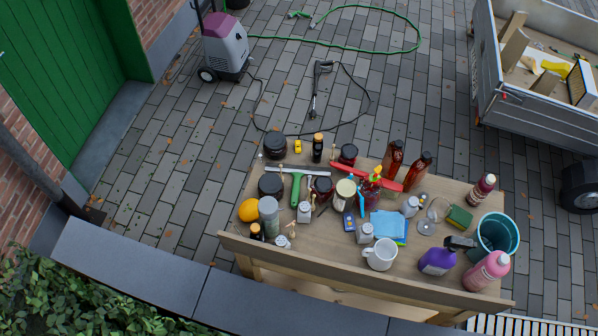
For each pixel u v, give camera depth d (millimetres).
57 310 1006
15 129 1530
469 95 2793
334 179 1453
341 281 1260
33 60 1786
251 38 3064
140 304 1044
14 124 1516
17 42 1628
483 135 2588
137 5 2264
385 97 2746
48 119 2044
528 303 1937
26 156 1526
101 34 2332
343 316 1471
